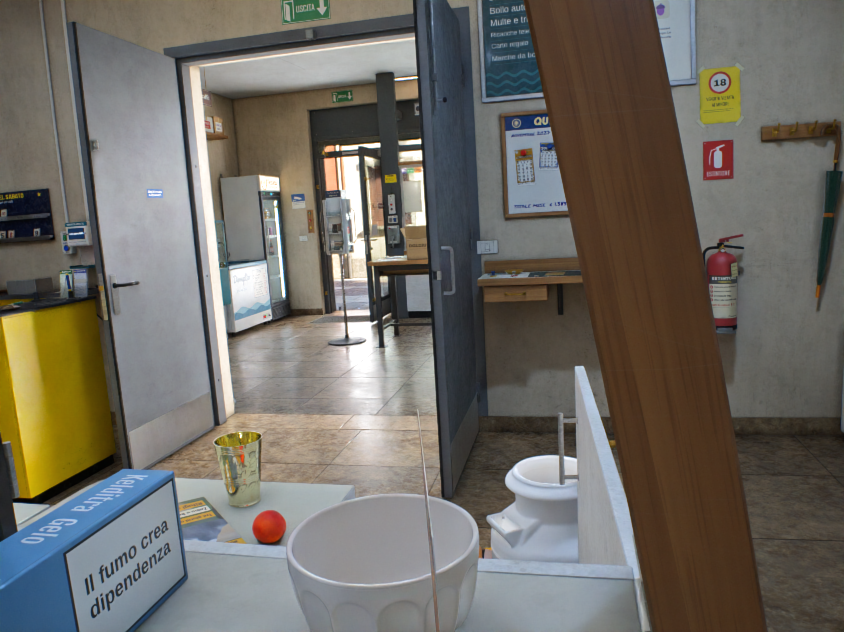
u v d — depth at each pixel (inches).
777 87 128.08
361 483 126.77
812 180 129.41
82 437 135.59
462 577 14.57
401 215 325.03
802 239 131.57
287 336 300.46
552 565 19.39
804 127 127.54
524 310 146.37
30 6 160.99
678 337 6.46
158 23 154.26
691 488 6.67
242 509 48.36
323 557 17.16
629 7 6.07
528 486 62.93
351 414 172.76
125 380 133.51
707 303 6.35
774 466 122.11
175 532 19.20
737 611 6.77
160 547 18.46
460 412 127.03
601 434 38.89
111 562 16.42
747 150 131.16
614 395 6.69
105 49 129.32
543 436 147.05
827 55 125.20
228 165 350.54
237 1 149.19
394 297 282.10
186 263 156.23
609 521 30.62
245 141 357.95
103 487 18.22
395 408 175.93
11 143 168.55
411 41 261.89
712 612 6.83
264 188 339.00
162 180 147.48
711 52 129.67
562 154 6.42
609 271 6.50
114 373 131.32
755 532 98.26
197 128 164.86
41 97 164.40
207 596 18.78
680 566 6.82
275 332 313.76
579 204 6.46
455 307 124.42
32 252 172.48
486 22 137.87
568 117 6.35
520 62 137.71
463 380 131.43
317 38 147.11
